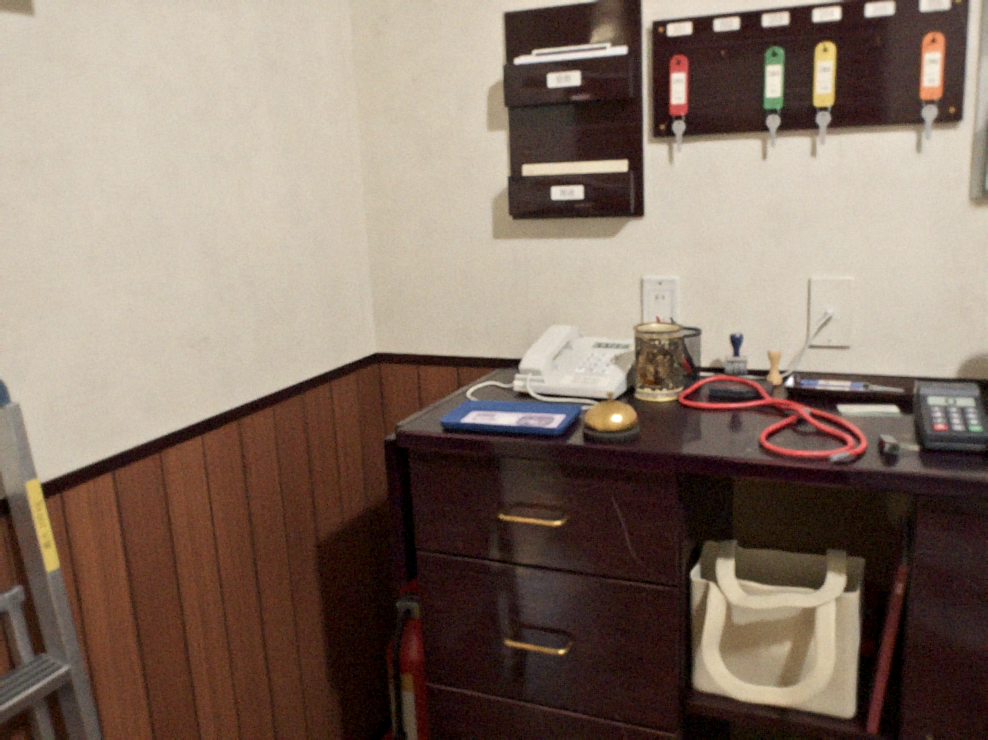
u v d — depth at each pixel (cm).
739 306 166.0
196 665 152.6
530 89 167.1
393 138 186.8
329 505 186.6
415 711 191.5
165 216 141.2
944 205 148.8
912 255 152.4
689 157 163.7
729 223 163.4
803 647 132.2
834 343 159.9
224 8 150.8
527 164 175.3
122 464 135.4
